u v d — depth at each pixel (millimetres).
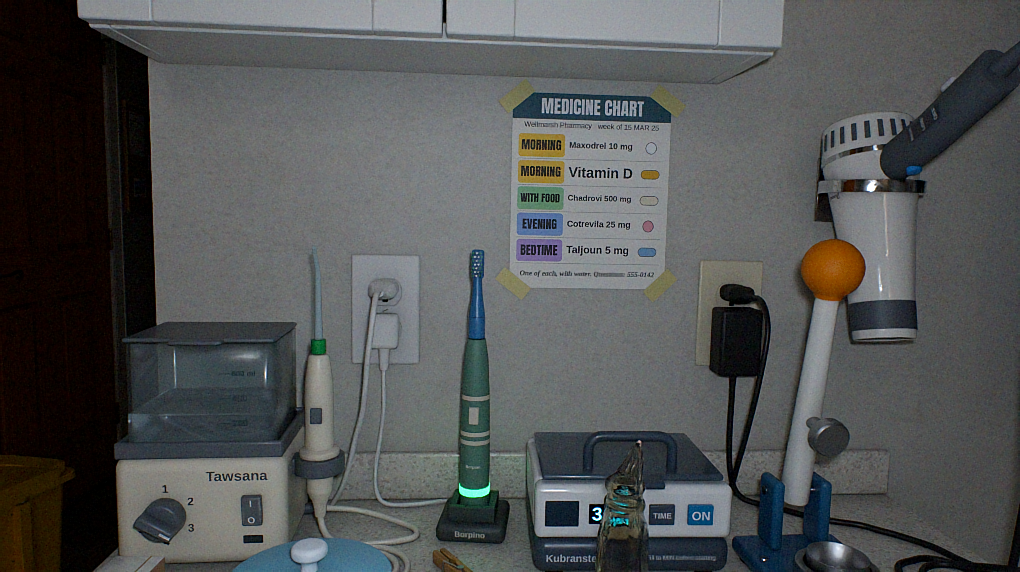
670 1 549
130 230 3066
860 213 630
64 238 2575
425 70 667
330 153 683
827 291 526
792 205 725
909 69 719
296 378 703
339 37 551
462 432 631
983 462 773
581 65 631
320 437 584
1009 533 784
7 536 1789
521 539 630
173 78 664
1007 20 722
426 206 695
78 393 2683
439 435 721
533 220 703
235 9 524
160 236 678
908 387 756
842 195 644
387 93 681
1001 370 763
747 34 556
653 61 609
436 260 702
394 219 694
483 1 537
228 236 683
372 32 541
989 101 507
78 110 2656
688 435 742
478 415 622
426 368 713
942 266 745
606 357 726
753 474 738
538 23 543
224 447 554
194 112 669
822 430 531
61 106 2544
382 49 586
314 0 528
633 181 707
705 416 742
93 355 2798
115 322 2929
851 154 634
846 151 638
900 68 718
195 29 541
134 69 3083
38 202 2403
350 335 703
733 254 725
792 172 721
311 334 700
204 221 680
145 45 590
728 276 722
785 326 738
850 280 517
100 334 2825
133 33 551
